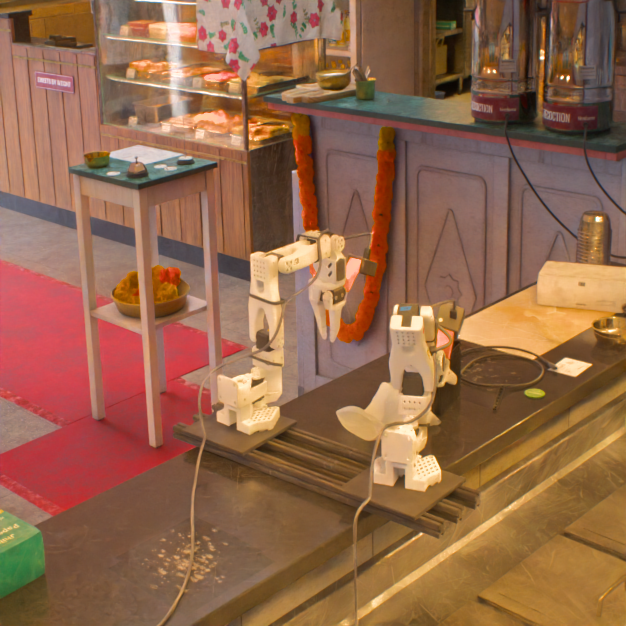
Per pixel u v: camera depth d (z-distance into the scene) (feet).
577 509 7.135
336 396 7.456
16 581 5.604
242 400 6.792
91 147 24.032
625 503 7.115
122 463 15.086
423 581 6.511
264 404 7.004
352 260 7.286
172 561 5.782
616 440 7.932
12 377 17.838
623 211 11.827
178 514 6.198
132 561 5.800
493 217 13.632
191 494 6.388
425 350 6.034
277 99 14.957
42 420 16.424
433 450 6.719
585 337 8.146
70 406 16.769
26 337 19.347
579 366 7.697
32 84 25.076
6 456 15.427
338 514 6.117
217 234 21.775
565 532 6.903
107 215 24.141
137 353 18.474
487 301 14.013
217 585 5.571
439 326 6.173
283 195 21.578
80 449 15.509
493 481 7.043
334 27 21.585
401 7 26.690
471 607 6.227
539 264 13.371
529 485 7.291
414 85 27.557
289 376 17.402
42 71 24.681
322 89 15.097
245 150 20.748
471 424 6.999
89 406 16.738
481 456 6.753
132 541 5.972
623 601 6.199
